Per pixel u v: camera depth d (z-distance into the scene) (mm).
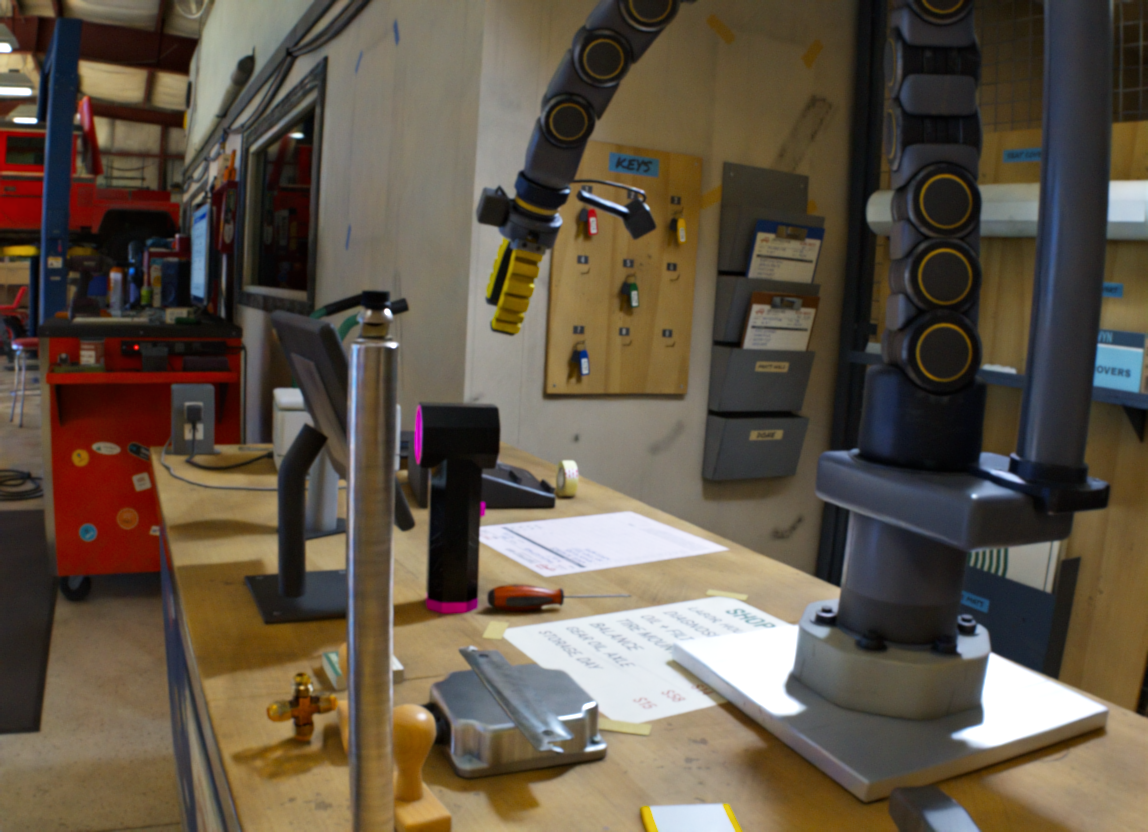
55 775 2109
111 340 3145
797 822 555
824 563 2653
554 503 1361
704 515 2489
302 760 595
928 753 613
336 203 3248
